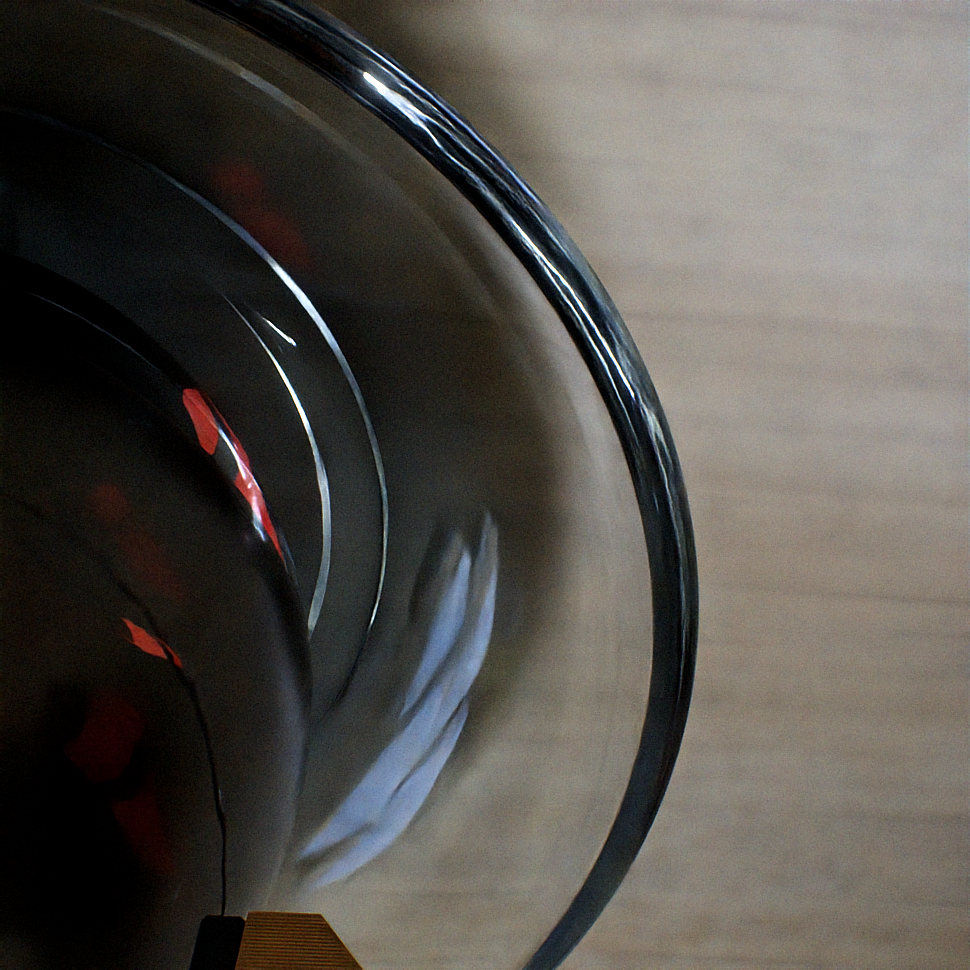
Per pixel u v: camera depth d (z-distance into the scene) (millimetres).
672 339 163
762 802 186
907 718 181
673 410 166
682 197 157
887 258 160
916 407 166
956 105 154
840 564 173
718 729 181
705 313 162
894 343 164
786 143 155
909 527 172
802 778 184
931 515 171
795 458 168
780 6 150
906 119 154
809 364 164
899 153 156
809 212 158
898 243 159
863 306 162
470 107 153
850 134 155
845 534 172
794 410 166
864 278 161
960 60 152
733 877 190
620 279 160
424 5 150
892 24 151
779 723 181
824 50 152
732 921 192
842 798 186
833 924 193
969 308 162
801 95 153
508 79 152
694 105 154
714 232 159
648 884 190
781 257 160
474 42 151
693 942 193
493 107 153
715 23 151
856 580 174
